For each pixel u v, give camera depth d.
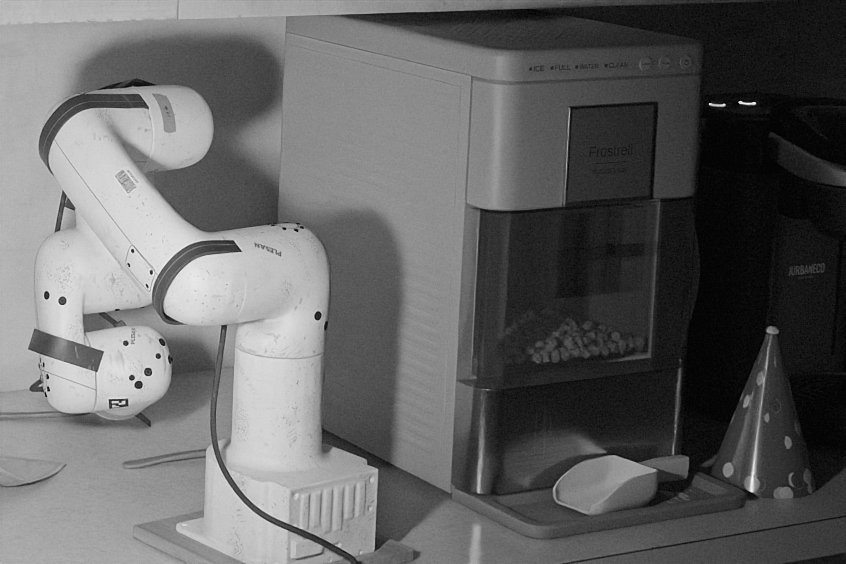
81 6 2.187
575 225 2.434
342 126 2.375
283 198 2.480
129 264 1.997
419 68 2.253
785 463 2.269
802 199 2.478
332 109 2.391
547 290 2.450
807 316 2.540
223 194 2.647
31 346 2.206
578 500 2.217
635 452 2.273
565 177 2.186
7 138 2.512
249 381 2.025
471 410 2.197
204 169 2.632
